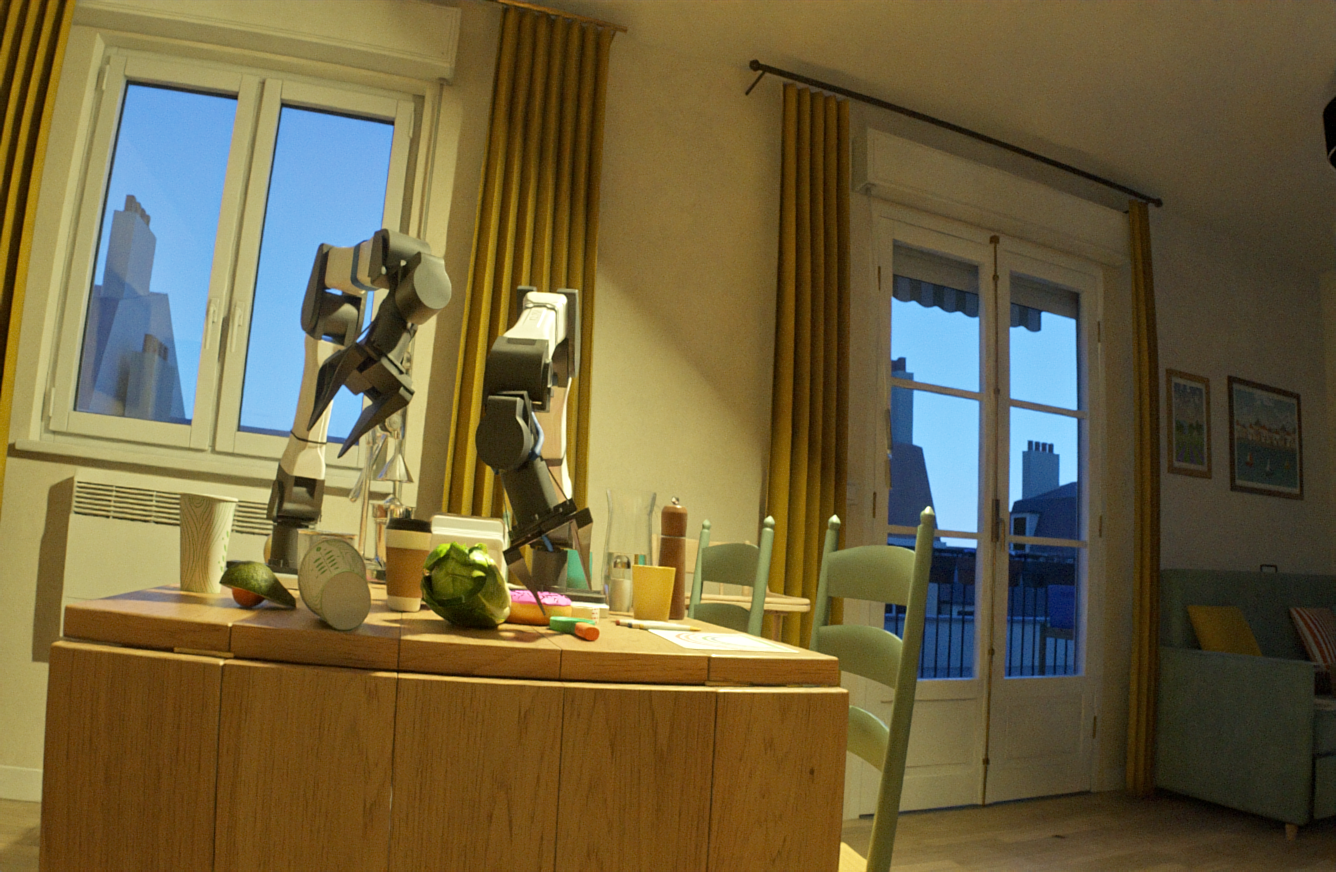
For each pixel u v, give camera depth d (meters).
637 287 3.053
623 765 0.843
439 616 0.992
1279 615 3.704
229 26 2.544
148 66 2.612
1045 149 3.616
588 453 2.756
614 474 2.960
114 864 0.679
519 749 0.811
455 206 2.867
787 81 3.339
